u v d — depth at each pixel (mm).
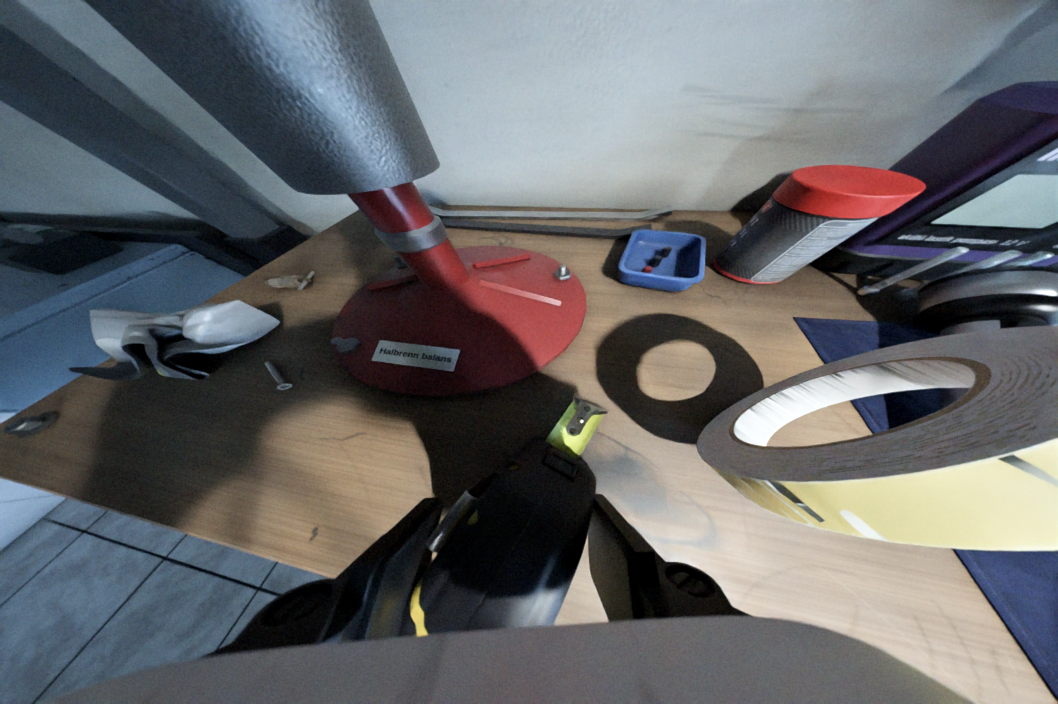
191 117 312
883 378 96
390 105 76
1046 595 92
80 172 439
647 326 191
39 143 391
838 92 205
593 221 313
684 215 311
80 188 483
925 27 170
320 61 61
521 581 53
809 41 183
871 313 188
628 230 275
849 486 52
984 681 81
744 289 214
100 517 780
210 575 674
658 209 300
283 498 126
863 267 208
